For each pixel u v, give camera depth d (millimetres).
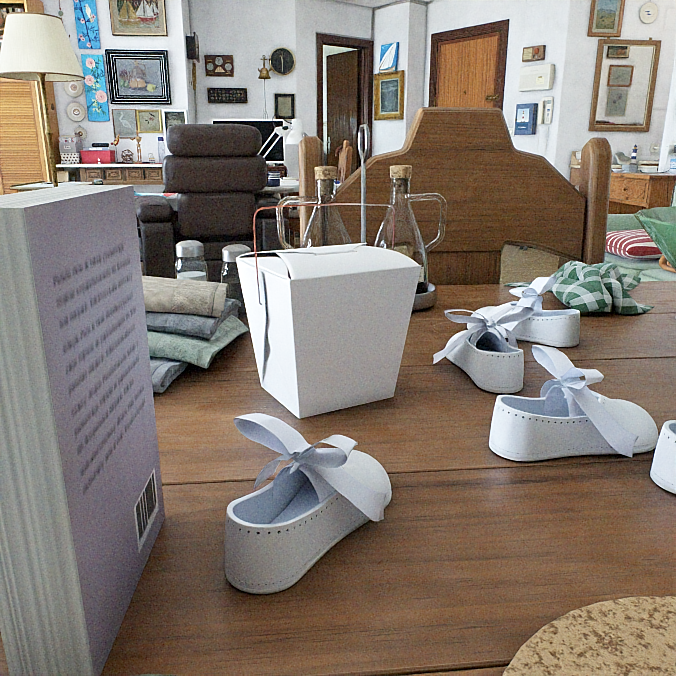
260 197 3874
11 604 212
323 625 254
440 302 786
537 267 5013
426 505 339
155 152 5938
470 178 878
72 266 207
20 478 198
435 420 445
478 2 5986
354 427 434
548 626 240
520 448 382
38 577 209
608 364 561
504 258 5421
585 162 908
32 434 193
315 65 6474
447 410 462
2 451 195
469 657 238
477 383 506
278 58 6264
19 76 3256
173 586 276
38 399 190
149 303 538
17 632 216
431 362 566
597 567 289
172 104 5827
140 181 5687
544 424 380
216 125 3353
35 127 5362
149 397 300
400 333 463
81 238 215
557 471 375
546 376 532
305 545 281
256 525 265
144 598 269
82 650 219
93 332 226
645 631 237
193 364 560
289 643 244
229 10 6120
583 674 218
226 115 6407
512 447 384
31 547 206
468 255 906
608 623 241
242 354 587
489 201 888
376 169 862
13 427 192
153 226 3475
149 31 5614
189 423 440
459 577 282
